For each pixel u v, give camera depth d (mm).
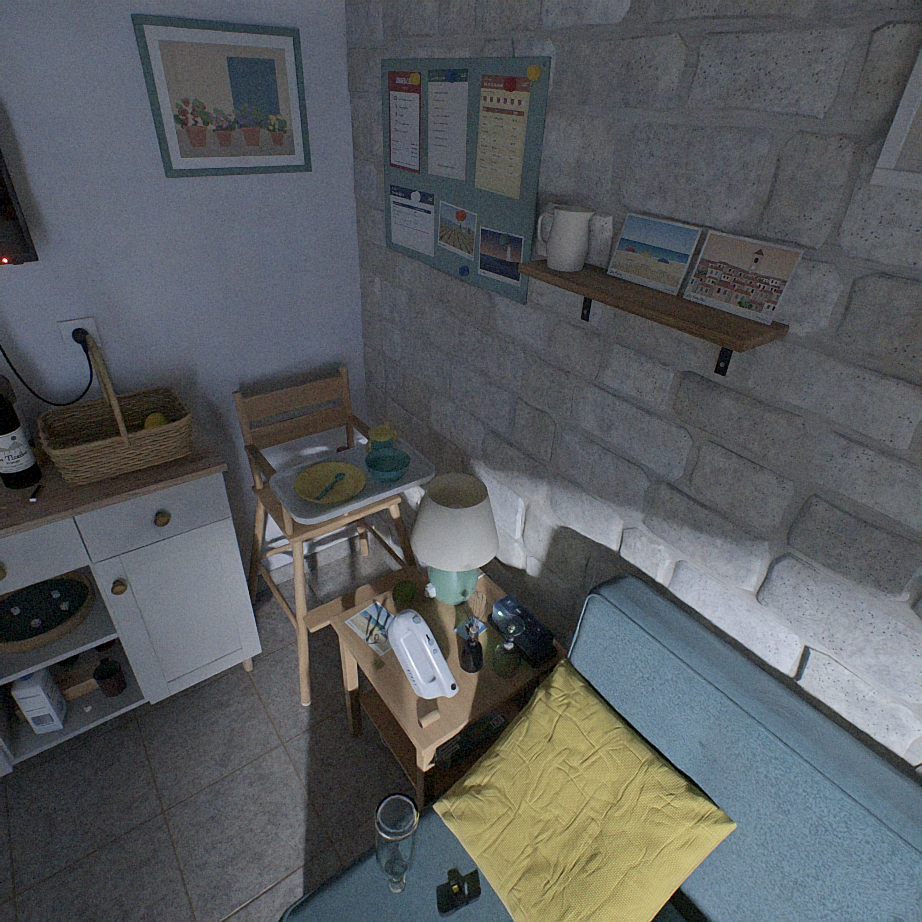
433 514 1369
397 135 1457
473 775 1128
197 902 1387
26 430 1446
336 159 1675
